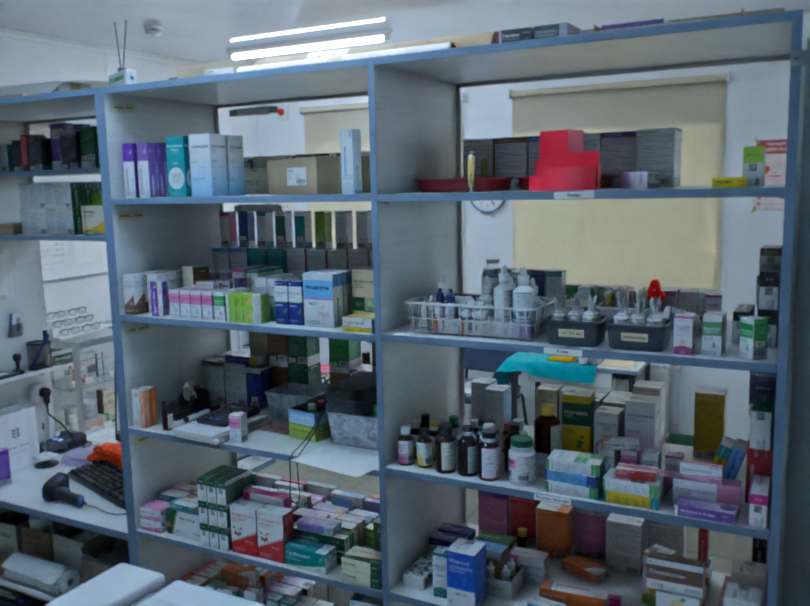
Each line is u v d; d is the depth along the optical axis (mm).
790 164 1306
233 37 4873
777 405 1364
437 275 1960
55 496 2409
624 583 1817
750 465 1510
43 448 2813
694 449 1775
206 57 5596
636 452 1610
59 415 4723
